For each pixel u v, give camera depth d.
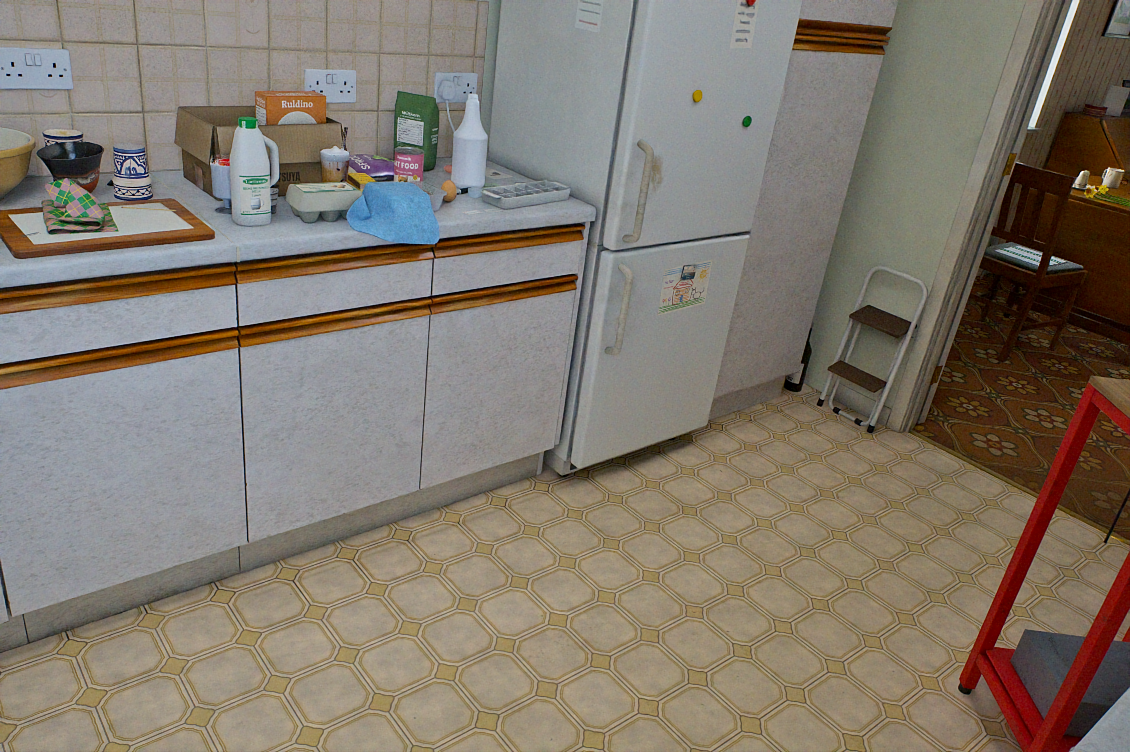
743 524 2.689
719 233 2.628
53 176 1.865
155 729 1.770
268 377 1.956
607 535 2.552
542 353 2.484
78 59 1.954
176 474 1.912
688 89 2.292
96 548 1.865
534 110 2.508
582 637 2.159
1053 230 3.934
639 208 2.296
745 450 3.110
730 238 2.677
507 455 2.570
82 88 1.983
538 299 2.386
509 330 2.365
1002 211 4.112
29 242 1.593
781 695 2.065
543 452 2.770
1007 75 2.822
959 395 3.780
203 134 1.959
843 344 3.402
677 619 2.261
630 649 2.142
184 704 1.834
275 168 1.873
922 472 3.124
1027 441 3.455
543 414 2.595
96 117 2.025
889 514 2.844
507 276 2.280
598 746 1.867
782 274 3.092
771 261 3.015
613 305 2.459
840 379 3.453
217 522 2.030
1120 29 5.325
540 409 2.578
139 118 2.083
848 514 2.814
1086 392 1.796
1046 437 3.509
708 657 2.150
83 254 1.612
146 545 1.938
